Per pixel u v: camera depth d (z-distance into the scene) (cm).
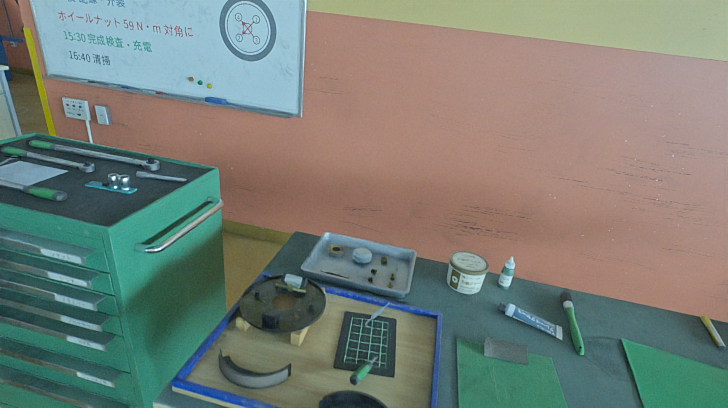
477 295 112.2
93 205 100.5
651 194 207.5
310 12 207.7
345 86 219.5
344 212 252.3
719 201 201.7
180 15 222.7
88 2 231.5
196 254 127.5
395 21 200.6
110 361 110.2
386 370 82.3
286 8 208.7
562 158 209.9
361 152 233.3
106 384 109.2
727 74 179.4
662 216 210.8
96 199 103.5
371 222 251.0
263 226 270.8
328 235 128.1
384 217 247.5
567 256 231.6
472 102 208.3
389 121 222.1
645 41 181.3
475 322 101.5
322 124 231.5
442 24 196.6
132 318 103.3
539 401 81.0
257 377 73.7
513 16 188.6
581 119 200.2
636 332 105.1
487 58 198.2
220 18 218.5
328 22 207.8
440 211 237.6
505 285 115.3
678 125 191.9
